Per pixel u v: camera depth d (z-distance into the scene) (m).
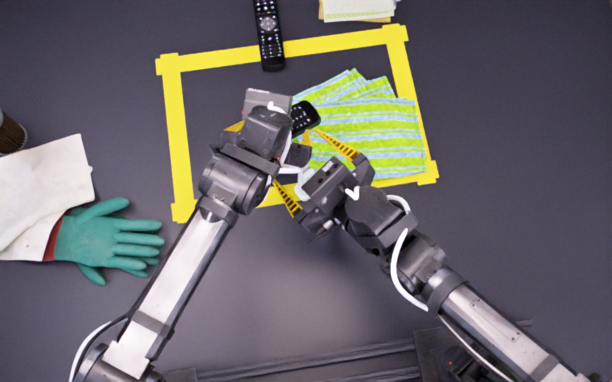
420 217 1.223
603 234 1.217
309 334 1.163
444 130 1.270
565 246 1.210
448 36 1.326
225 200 0.780
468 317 0.794
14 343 1.155
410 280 0.836
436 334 1.139
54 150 1.247
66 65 1.302
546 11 1.343
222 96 1.286
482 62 1.311
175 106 1.280
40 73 1.297
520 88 1.296
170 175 1.242
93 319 1.167
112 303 1.175
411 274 0.835
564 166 1.252
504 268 1.198
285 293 1.183
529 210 1.228
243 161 0.815
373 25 1.331
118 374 0.709
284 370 1.127
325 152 1.219
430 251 0.844
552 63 1.311
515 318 1.173
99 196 1.229
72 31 1.323
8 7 1.337
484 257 1.203
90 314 1.170
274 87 1.293
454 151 1.259
